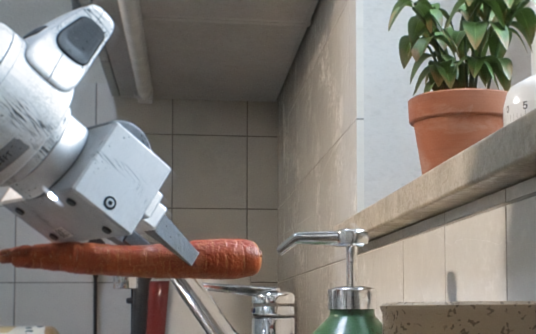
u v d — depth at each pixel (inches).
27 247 26.63
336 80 52.43
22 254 26.51
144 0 57.94
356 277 29.81
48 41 24.39
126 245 27.88
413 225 34.44
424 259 32.82
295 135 72.10
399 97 46.54
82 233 26.09
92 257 26.87
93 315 82.83
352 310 29.21
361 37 46.41
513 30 39.28
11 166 23.74
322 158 57.67
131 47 64.21
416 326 17.40
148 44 67.40
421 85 46.76
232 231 85.22
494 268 25.36
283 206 80.72
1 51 23.31
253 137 86.03
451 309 17.05
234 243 28.01
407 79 46.66
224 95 83.31
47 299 82.29
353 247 29.81
